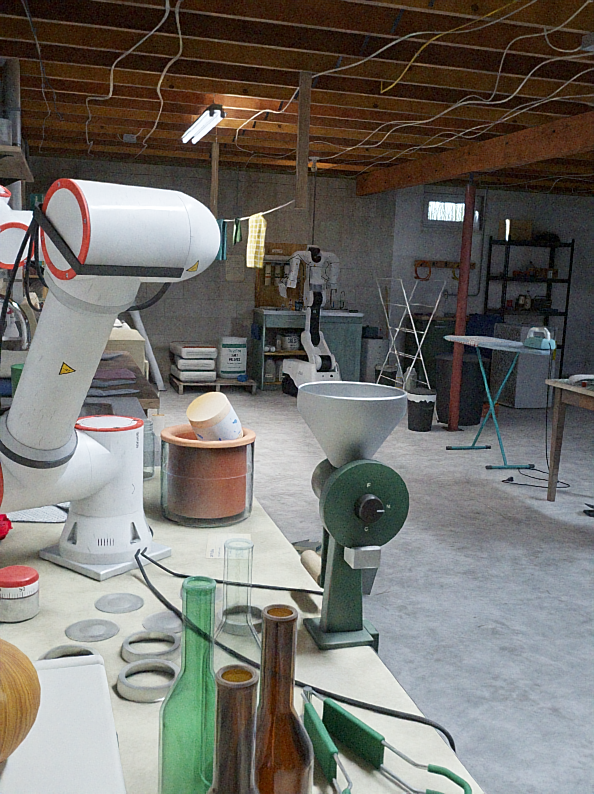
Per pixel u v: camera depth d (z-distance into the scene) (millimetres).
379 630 3083
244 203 8963
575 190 9968
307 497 4820
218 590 1204
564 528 4432
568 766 2275
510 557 3940
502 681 2735
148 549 1306
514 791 2155
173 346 8679
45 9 3629
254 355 9147
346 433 980
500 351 8490
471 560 3877
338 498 965
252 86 5116
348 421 965
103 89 5261
